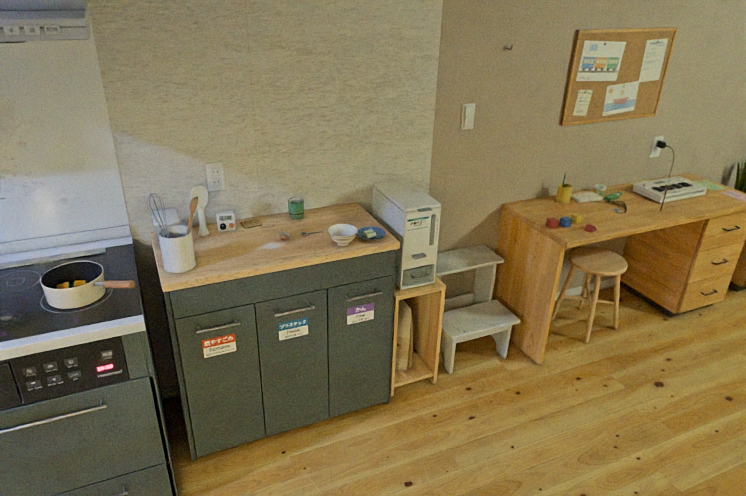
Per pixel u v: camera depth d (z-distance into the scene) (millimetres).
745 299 3521
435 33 2390
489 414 2569
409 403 2621
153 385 1838
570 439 2444
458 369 2850
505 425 2509
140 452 1930
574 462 2330
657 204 2984
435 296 2567
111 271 1953
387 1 2248
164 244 1915
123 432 1868
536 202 2971
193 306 1975
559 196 2968
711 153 3476
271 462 2297
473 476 2255
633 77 2932
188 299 1956
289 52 2177
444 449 2377
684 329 3211
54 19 1332
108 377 1760
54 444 1783
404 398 2651
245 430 2314
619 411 2605
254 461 2298
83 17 1364
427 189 2719
